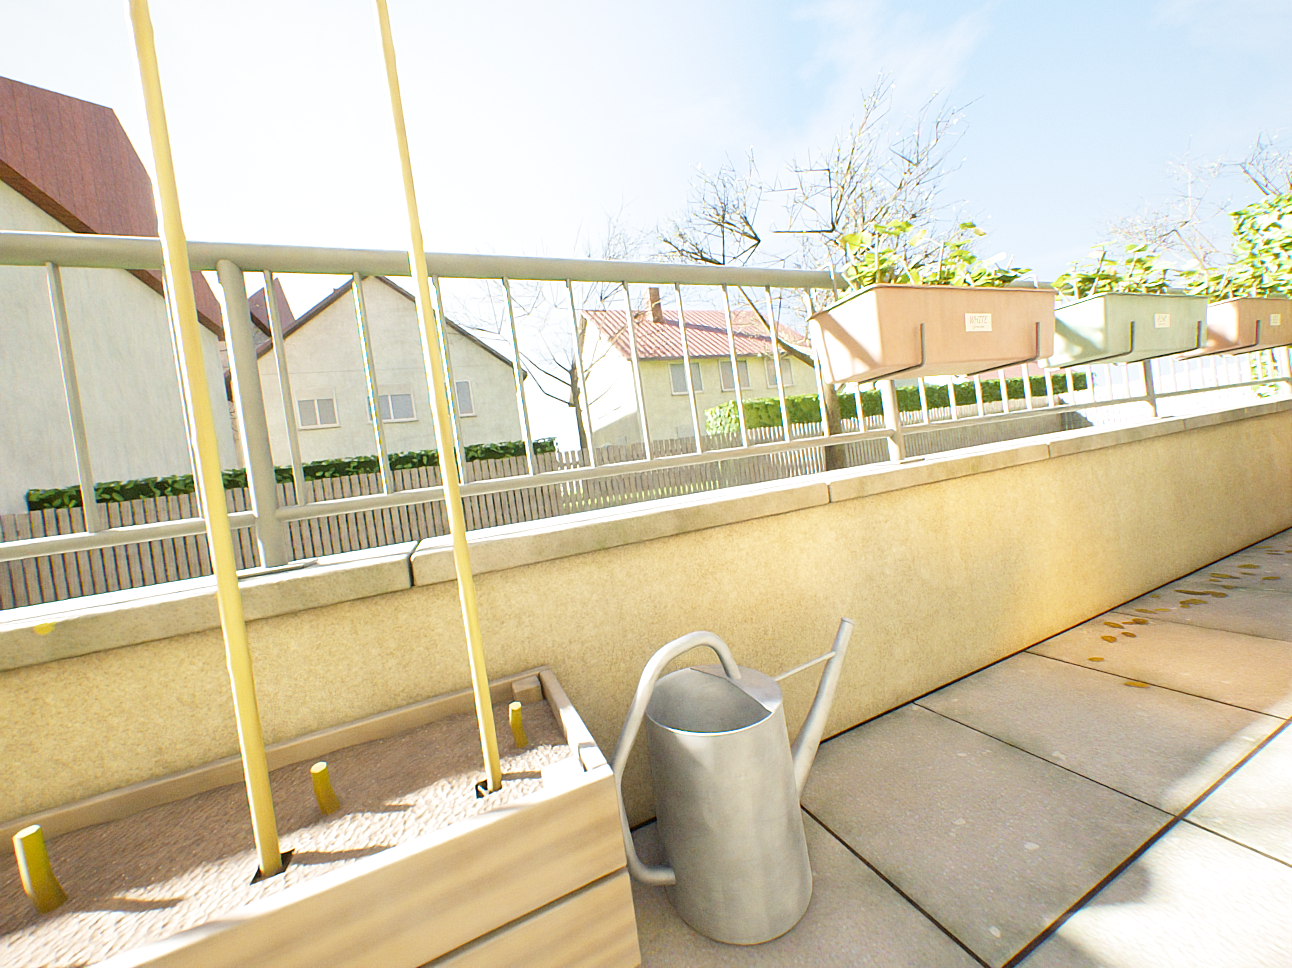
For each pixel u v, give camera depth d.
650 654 0.756
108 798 0.490
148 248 0.609
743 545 0.832
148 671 0.524
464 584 0.456
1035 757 0.761
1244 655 0.967
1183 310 1.297
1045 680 0.980
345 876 0.336
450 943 0.355
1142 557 1.353
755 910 0.529
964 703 0.939
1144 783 0.678
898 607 0.972
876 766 0.794
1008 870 0.576
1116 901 0.522
